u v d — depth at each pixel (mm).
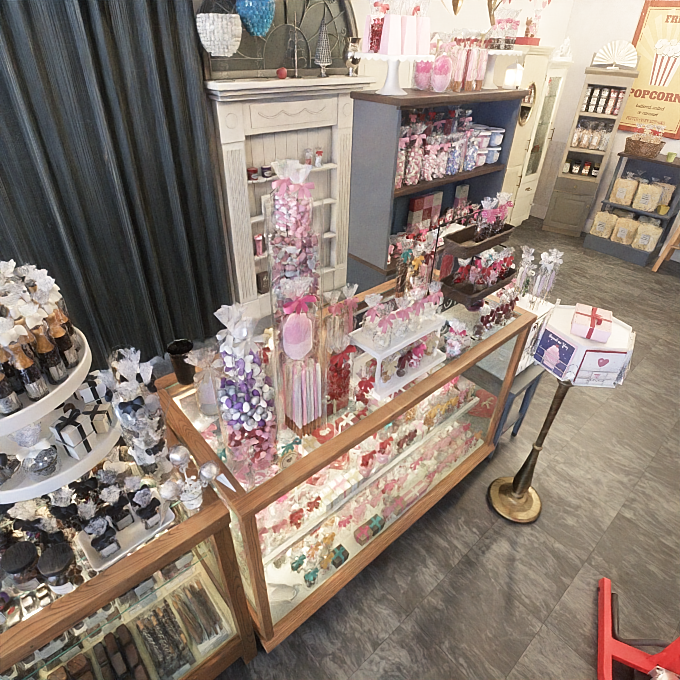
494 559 2035
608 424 2779
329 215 3785
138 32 2205
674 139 4561
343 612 1829
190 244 2965
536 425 2758
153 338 3095
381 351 1365
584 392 3030
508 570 1993
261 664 1664
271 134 3068
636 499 2319
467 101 2308
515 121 2722
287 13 2746
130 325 2930
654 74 4472
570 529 2169
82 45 2054
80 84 2139
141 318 2963
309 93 2952
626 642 1690
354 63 3020
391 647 1725
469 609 1850
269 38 2745
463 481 2395
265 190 3245
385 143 2157
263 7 2372
